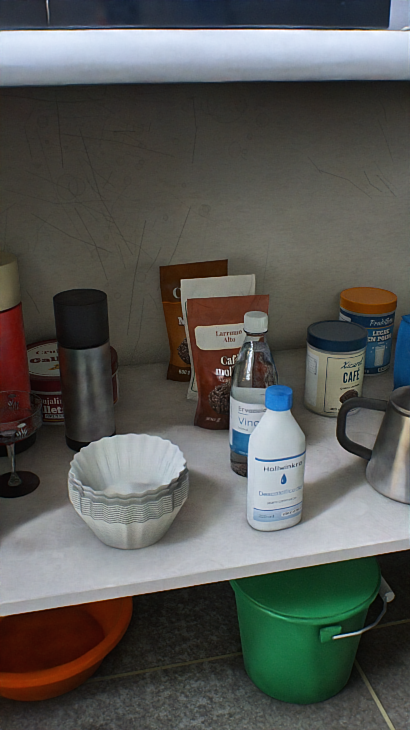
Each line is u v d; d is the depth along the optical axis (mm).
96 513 839
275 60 593
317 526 925
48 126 1193
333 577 1027
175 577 841
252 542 896
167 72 580
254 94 1251
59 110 1188
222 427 1157
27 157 1205
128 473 949
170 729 1023
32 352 1252
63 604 819
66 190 1241
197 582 852
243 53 584
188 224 1314
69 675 1008
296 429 874
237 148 1281
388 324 1313
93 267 1304
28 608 810
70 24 812
